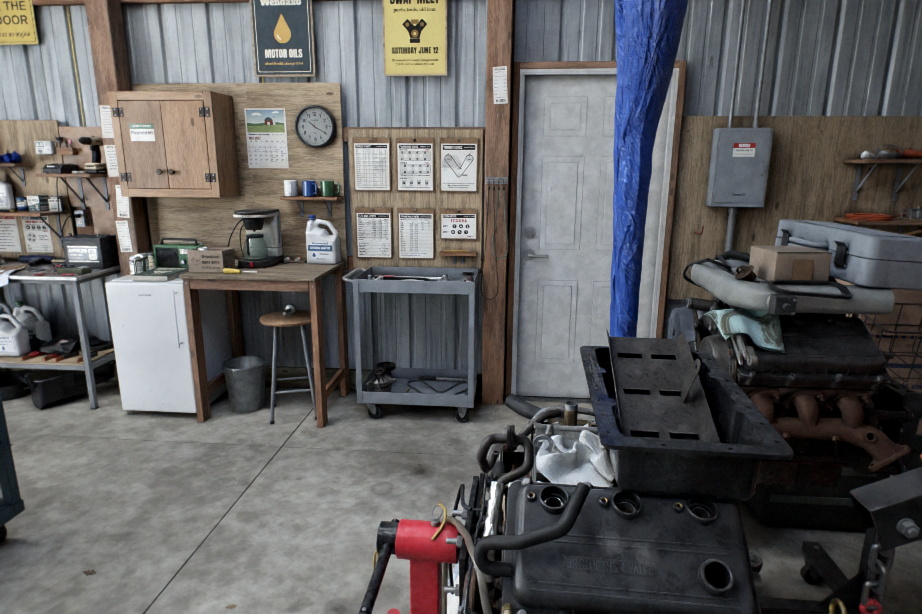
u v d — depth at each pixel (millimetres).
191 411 3567
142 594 2129
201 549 2378
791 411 1603
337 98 3588
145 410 3595
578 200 3607
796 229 1738
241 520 2572
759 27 3343
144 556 2334
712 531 853
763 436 858
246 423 3530
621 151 1473
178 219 3858
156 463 3055
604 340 3797
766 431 873
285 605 2080
